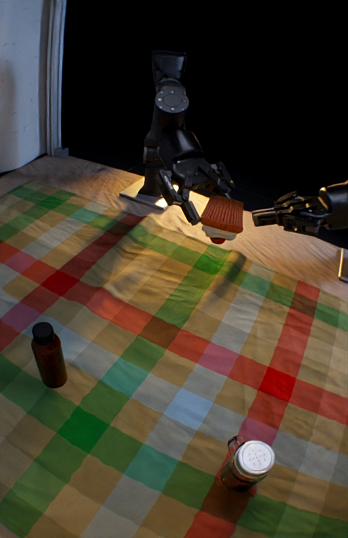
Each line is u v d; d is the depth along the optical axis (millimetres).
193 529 370
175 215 969
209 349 621
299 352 634
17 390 503
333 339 668
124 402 519
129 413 505
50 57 981
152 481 422
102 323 640
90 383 537
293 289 779
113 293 699
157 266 786
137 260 789
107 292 694
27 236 820
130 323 648
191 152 573
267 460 376
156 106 534
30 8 814
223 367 593
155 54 734
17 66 906
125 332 630
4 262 736
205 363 596
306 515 385
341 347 652
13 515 346
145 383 551
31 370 537
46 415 480
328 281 820
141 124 3986
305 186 3098
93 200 986
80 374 548
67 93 5332
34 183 1042
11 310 632
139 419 499
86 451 445
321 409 535
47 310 645
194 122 4324
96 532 352
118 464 437
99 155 3064
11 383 511
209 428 499
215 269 799
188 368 584
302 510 392
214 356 610
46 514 359
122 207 972
